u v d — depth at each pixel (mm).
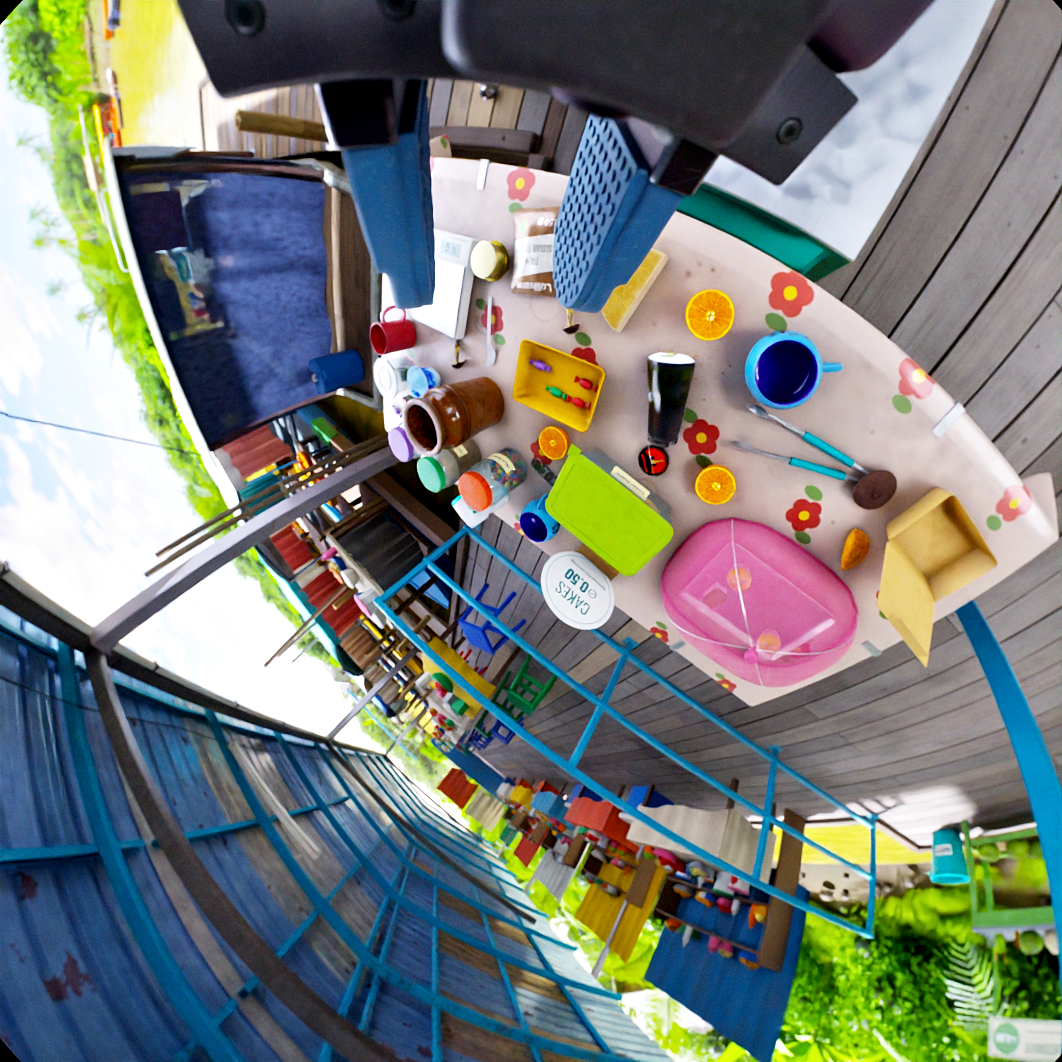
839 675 1274
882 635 443
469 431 625
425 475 758
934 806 1137
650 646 2017
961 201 300
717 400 451
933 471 292
